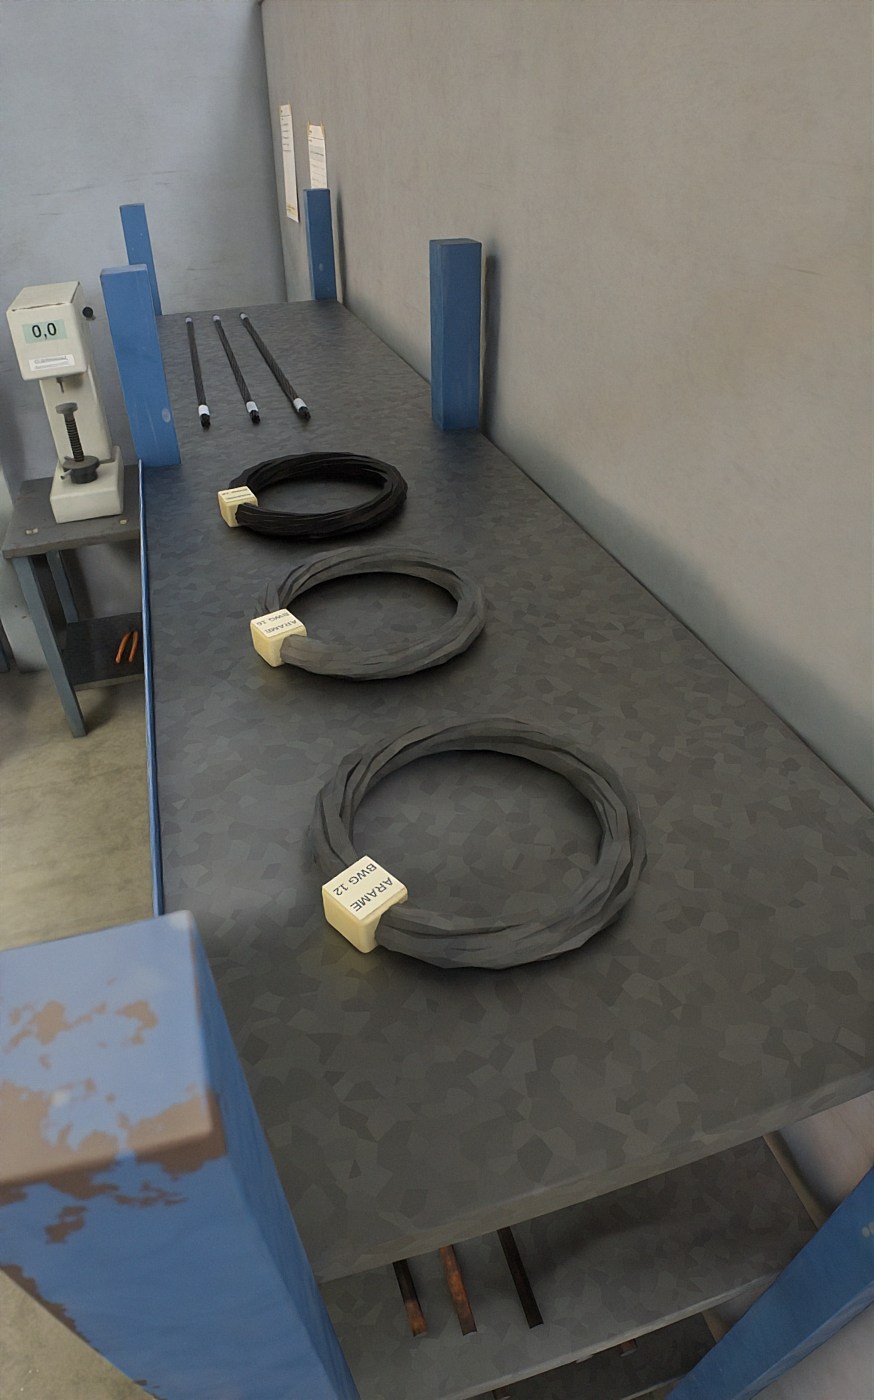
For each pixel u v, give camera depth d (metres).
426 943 0.398
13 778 2.591
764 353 0.548
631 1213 0.632
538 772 0.525
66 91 2.166
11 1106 0.134
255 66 2.267
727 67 0.509
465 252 0.928
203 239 2.513
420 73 1.069
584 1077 0.362
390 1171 0.331
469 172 0.981
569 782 0.517
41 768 2.628
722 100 0.523
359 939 0.410
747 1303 0.810
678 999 0.392
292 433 1.054
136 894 2.206
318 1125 0.347
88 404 2.468
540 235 0.835
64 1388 1.285
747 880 0.450
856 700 0.529
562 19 0.691
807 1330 0.563
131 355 0.892
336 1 1.402
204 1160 0.135
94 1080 0.138
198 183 2.415
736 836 0.477
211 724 0.572
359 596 0.711
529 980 0.403
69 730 2.784
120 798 2.510
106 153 2.293
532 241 0.856
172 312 2.615
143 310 0.868
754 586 0.613
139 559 3.075
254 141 2.389
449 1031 0.382
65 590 2.935
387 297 1.467
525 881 0.454
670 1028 0.380
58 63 2.117
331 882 0.419
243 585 0.731
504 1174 0.329
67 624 3.142
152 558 0.778
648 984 0.400
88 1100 0.135
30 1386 1.283
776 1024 0.379
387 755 0.510
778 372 0.539
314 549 0.786
